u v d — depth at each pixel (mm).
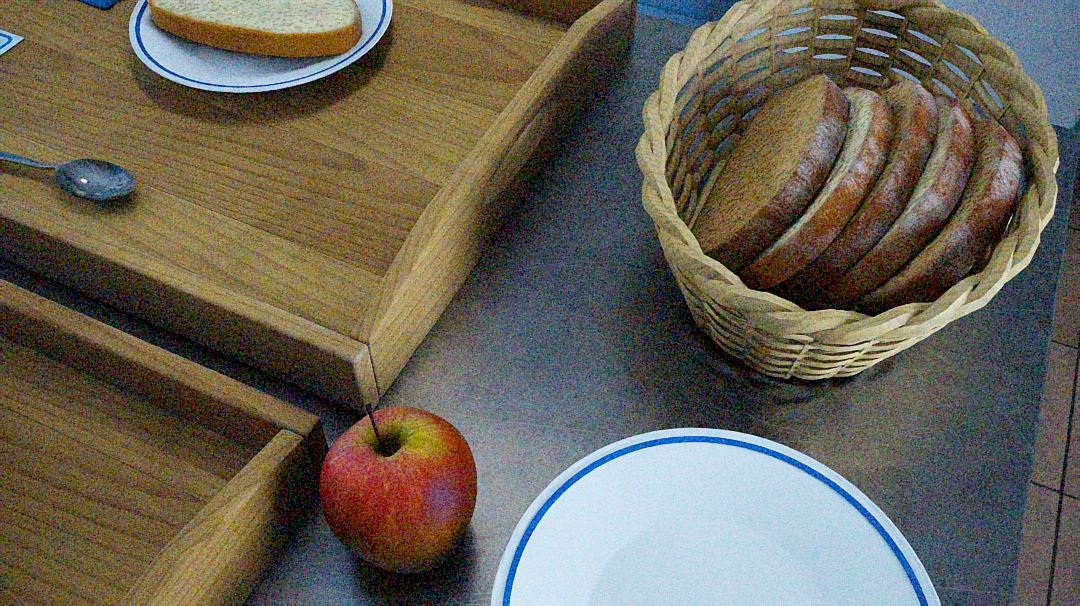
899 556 344
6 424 409
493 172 460
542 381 439
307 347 400
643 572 352
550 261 487
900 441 420
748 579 350
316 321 448
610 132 554
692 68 477
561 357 448
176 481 392
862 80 545
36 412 413
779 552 357
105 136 531
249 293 459
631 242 497
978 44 491
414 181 511
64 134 532
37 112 544
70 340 405
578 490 361
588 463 367
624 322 462
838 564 350
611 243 496
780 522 362
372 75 571
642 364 446
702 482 369
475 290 474
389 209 497
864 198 426
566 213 510
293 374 425
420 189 507
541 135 509
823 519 358
